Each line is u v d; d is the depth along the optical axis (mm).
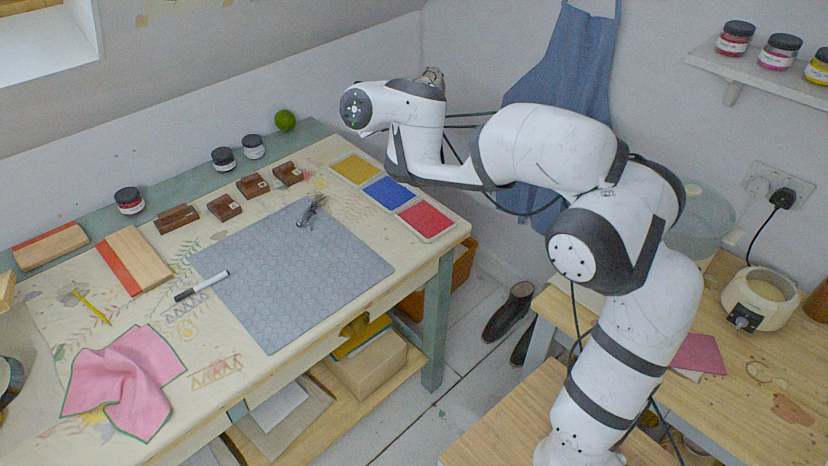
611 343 717
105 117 1362
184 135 1568
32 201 1367
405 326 1998
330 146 1703
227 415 1149
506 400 1196
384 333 1781
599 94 1556
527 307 2227
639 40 1431
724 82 1325
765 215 1411
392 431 1914
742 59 1185
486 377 2077
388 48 1968
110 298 1243
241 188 1506
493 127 722
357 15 1684
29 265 1298
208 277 1286
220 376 1096
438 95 868
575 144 637
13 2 1023
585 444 772
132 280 1264
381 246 1375
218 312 1215
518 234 2203
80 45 1091
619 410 759
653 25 1385
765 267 1326
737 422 1139
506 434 1138
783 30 1185
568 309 1355
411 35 2017
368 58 1923
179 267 1315
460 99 2065
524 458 1101
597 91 1553
